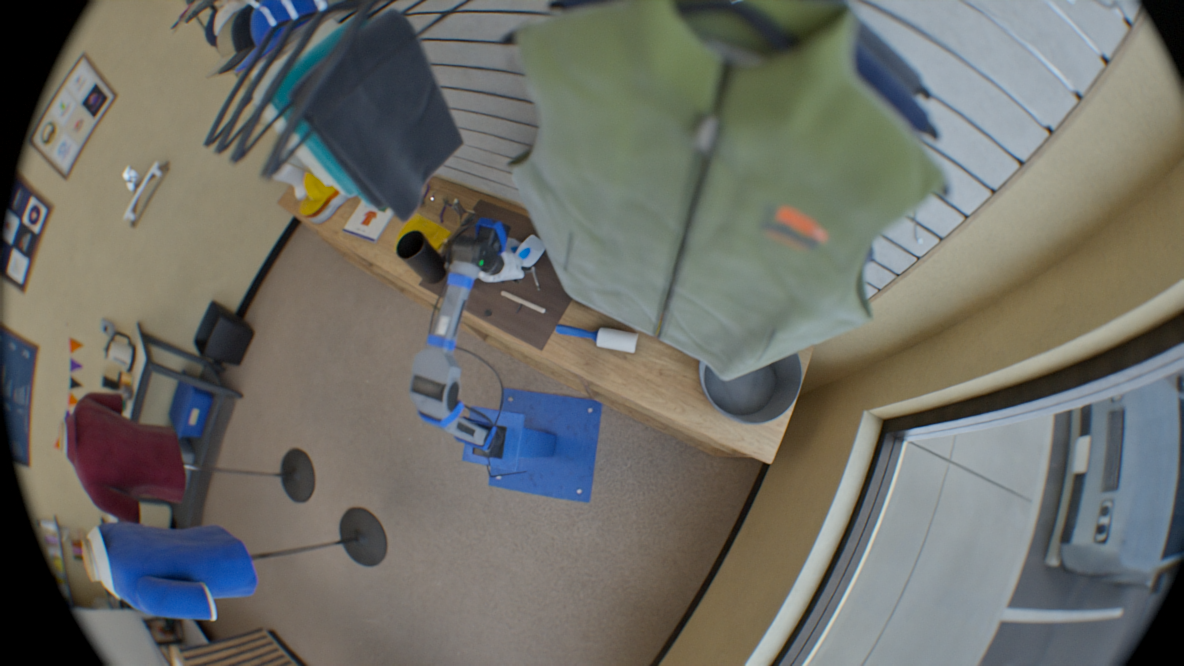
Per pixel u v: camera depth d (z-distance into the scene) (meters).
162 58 0.574
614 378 1.039
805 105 0.216
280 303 2.002
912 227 0.524
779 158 0.271
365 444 1.686
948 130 0.339
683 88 0.257
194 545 0.499
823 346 1.112
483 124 0.861
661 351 1.061
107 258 0.713
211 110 1.109
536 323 1.099
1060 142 0.218
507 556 1.504
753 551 1.185
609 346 1.033
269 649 0.998
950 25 0.219
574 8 0.303
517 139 0.867
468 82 0.725
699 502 1.575
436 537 1.529
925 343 0.775
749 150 0.279
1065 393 0.314
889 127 0.201
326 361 1.850
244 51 0.439
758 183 0.310
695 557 1.484
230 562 0.587
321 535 1.494
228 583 0.534
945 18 0.216
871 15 0.277
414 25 0.586
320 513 1.540
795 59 0.196
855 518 0.822
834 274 0.359
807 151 0.248
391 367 1.830
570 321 1.099
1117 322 0.193
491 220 0.735
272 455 1.644
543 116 0.356
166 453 0.697
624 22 0.228
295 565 1.408
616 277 0.643
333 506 1.560
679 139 0.309
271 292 2.039
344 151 0.401
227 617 1.147
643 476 1.626
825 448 1.104
